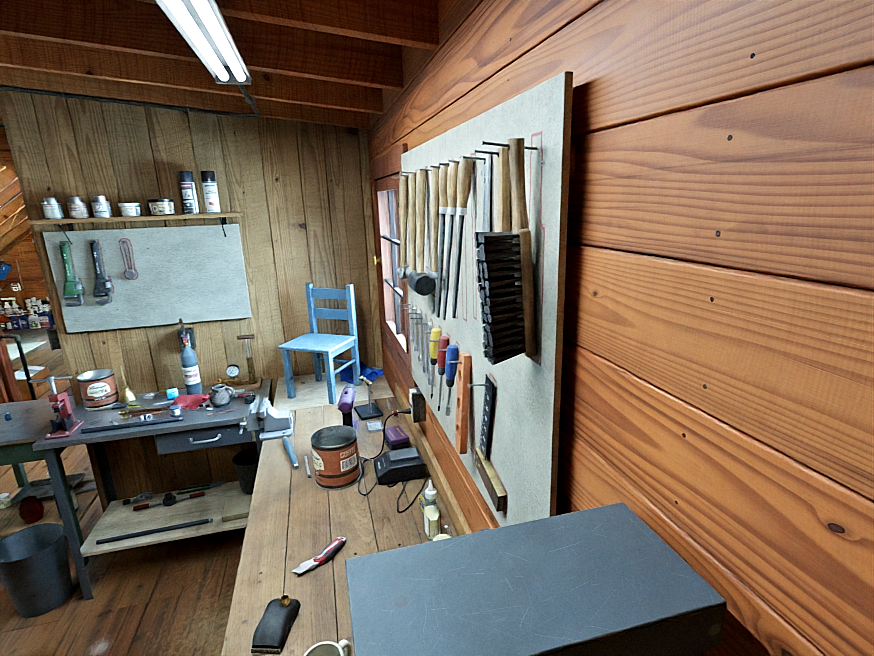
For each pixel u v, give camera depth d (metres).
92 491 2.776
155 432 2.200
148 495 2.715
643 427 0.541
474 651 0.376
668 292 0.481
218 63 1.301
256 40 1.458
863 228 0.306
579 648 0.382
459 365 1.062
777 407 0.377
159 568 2.529
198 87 1.844
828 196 0.325
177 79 1.820
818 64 0.323
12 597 2.211
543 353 0.695
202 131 2.380
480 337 0.966
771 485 0.389
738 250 0.398
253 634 1.085
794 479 0.369
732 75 0.387
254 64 1.472
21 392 4.728
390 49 1.557
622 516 0.526
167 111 2.322
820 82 0.323
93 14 1.345
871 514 0.318
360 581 0.449
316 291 2.558
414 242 1.412
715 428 0.440
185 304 2.530
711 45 0.404
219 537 2.750
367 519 1.463
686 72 0.432
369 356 2.893
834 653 0.351
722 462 0.436
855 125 0.305
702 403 0.452
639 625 0.394
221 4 1.031
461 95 1.040
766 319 0.378
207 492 2.741
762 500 0.398
